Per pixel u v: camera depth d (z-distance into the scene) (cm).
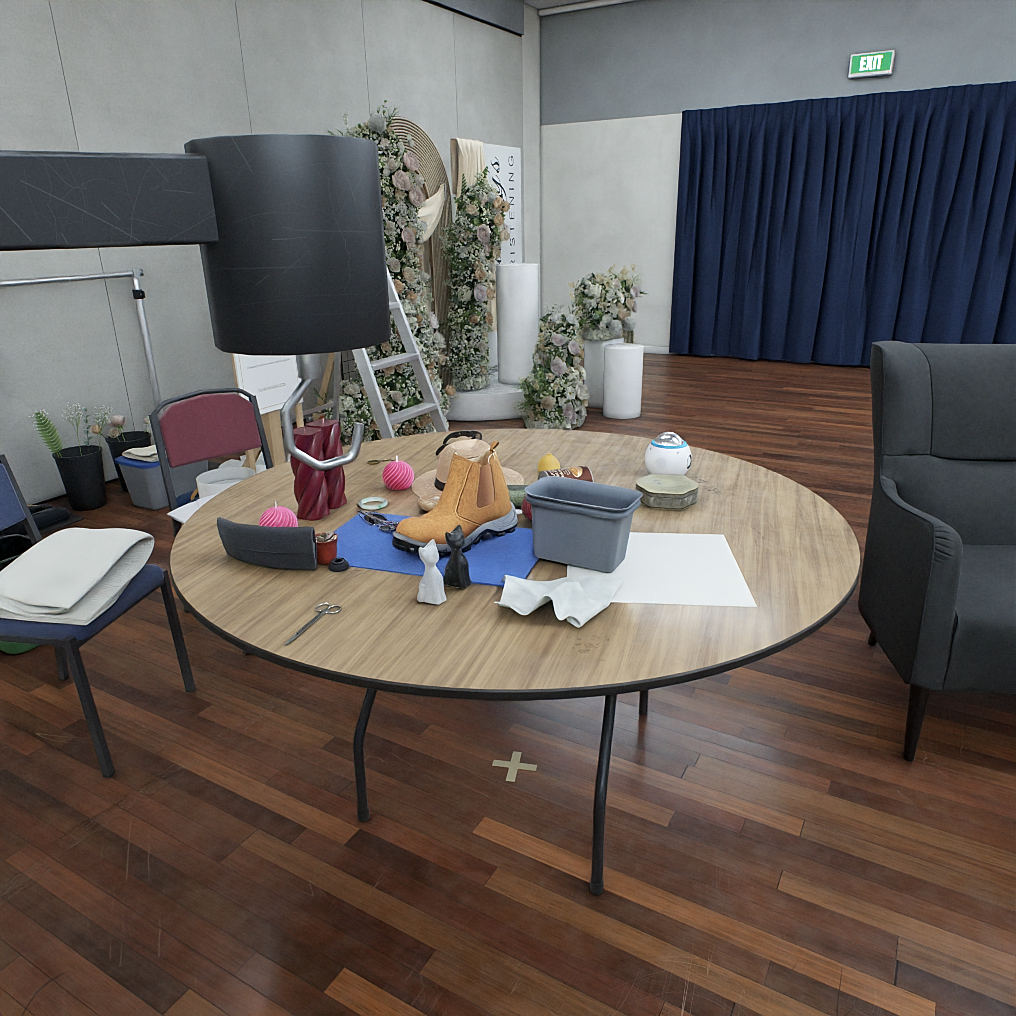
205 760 211.2
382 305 30.7
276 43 493.0
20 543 273.2
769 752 209.0
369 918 162.1
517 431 246.4
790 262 709.9
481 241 530.2
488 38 690.7
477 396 551.9
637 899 165.0
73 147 394.7
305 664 117.2
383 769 206.0
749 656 118.3
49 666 258.4
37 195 24.9
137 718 229.9
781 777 199.6
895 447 226.1
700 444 489.4
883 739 213.0
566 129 786.7
